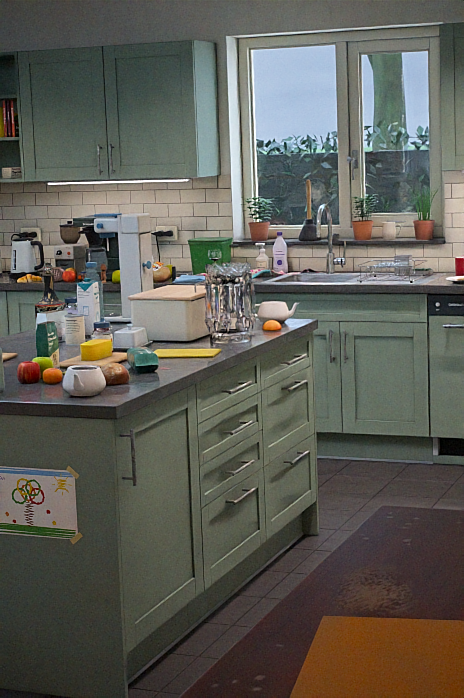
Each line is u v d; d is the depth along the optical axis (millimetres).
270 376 5248
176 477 4476
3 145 8199
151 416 4272
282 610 1024
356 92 7573
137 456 4204
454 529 1213
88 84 7599
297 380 5534
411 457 7017
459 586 1063
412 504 6241
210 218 7794
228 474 4892
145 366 4538
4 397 4199
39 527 4162
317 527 5810
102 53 7532
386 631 961
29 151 7788
